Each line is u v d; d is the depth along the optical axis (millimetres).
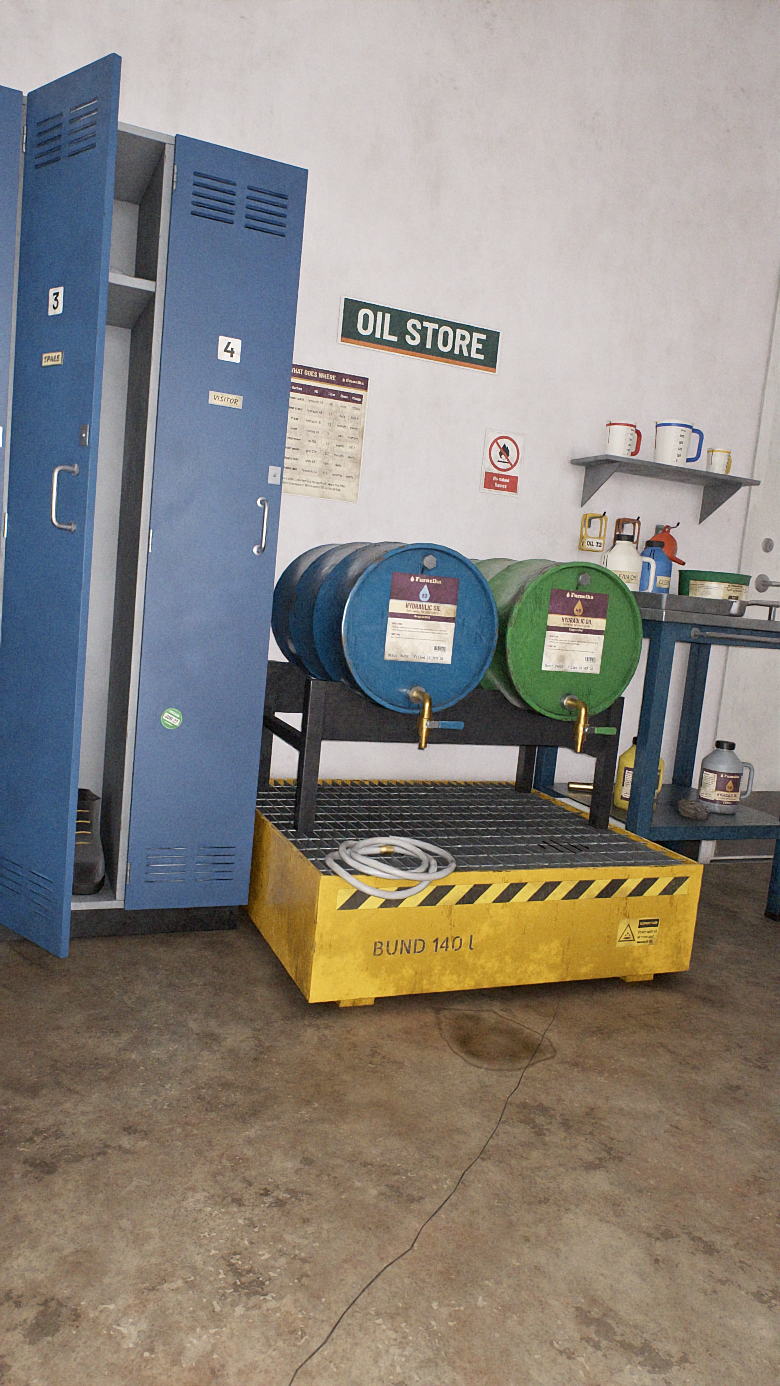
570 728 2482
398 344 2731
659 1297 1246
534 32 2750
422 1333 1147
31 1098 1558
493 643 2242
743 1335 1194
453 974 2059
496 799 2795
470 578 2207
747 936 2703
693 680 3245
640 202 2963
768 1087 1837
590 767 3211
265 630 2238
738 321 3170
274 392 2163
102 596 2497
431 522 2856
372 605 2124
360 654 2131
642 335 3037
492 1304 1205
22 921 2001
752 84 3054
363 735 2260
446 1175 1461
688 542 3227
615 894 2194
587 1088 1766
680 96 2961
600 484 2945
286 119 2525
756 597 3378
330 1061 1772
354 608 2109
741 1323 1214
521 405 2912
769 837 2815
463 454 2863
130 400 2373
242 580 2199
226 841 2279
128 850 2193
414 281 2725
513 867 2136
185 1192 1362
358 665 2133
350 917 1943
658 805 2928
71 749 1862
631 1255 1322
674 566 3219
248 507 2179
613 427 2899
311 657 2392
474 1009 2054
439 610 2189
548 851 2278
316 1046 1824
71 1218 1286
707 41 2969
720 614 2687
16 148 1896
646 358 3056
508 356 2871
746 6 3003
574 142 2849
